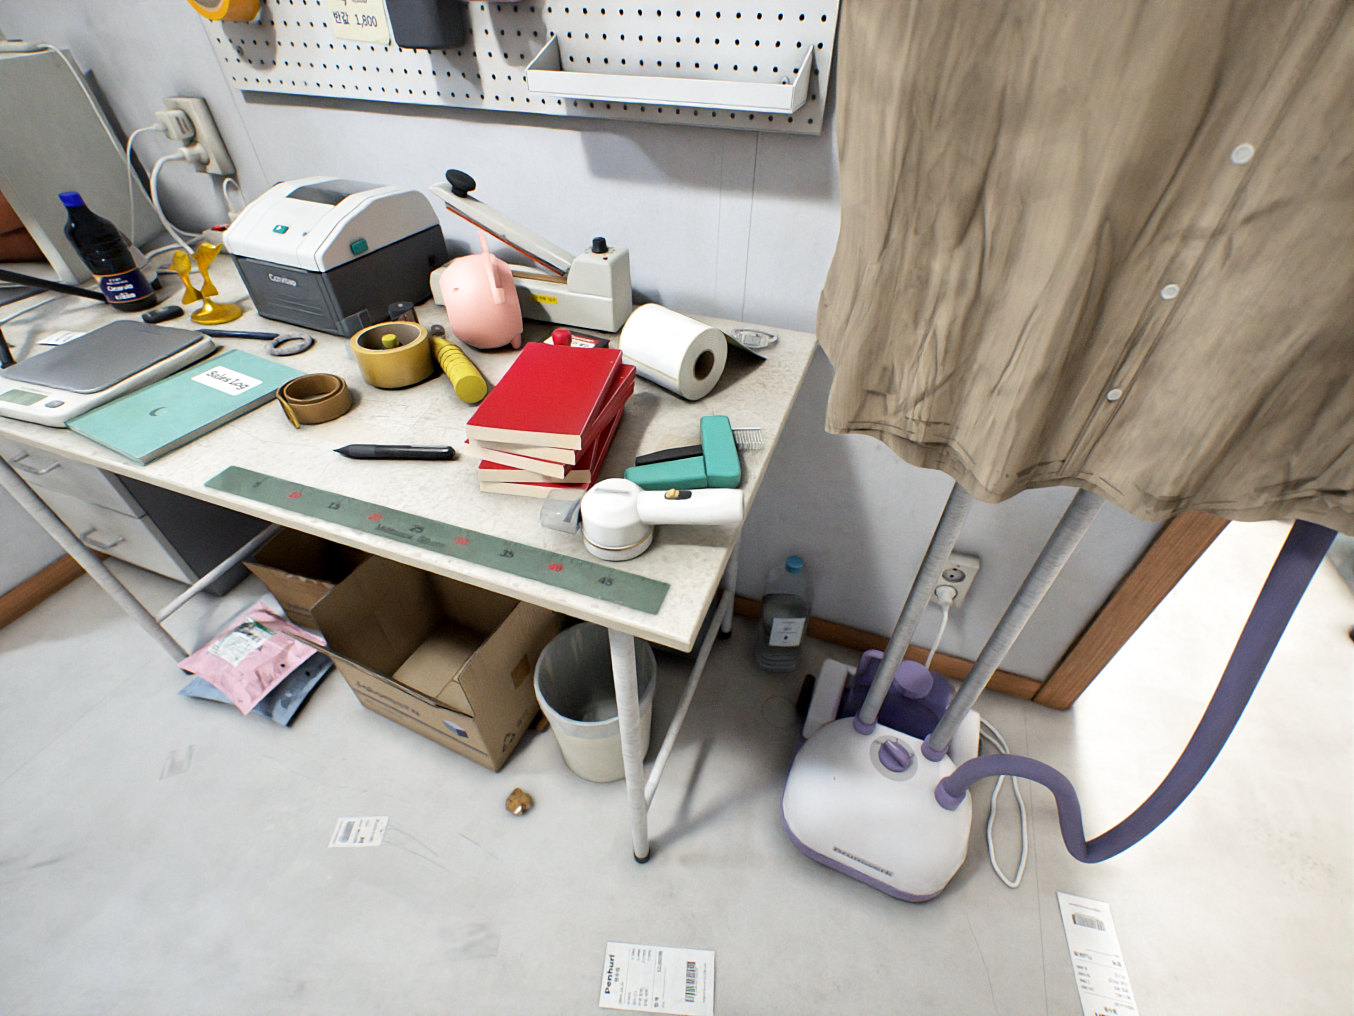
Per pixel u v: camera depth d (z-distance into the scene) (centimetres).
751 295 92.5
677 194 86.7
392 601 122.0
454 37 78.6
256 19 89.9
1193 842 106.0
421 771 114.1
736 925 96.0
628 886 100.0
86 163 105.3
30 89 95.8
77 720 121.1
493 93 84.8
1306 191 35.2
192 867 101.4
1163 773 115.2
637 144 84.3
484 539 56.9
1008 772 78.7
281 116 101.1
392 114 94.1
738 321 95.9
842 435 102.6
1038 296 43.3
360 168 102.2
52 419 68.5
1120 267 41.1
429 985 89.9
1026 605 69.0
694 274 93.5
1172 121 35.5
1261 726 122.8
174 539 130.8
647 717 106.4
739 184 83.0
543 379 63.7
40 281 87.7
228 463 65.3
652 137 83.0
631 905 98.0
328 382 74.8
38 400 70.5
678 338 70.4
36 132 96.2
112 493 119.8
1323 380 40.5
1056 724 122.6
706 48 72.7
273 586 129.6
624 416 73.1
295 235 81.7
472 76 84.3
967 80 38.0
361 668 94.0
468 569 54.0
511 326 81.7
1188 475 46.0
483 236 82.0
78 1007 87.6
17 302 96.2
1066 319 42.4
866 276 46.8
